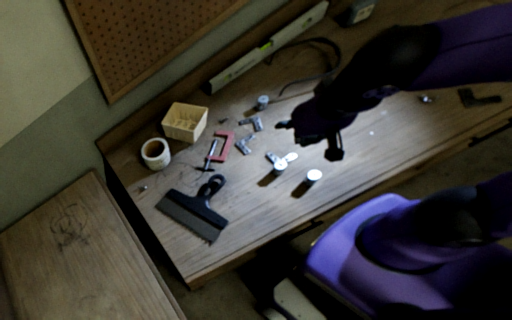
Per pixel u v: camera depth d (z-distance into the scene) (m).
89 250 1.036
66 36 0.723
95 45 0.746
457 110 0.689
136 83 0.899
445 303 0.564
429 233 0.485
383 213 0.651
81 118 0.967
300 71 0.895
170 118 1.005
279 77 0.920
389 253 0.579
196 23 0.810
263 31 0.940
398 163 0.708
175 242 0.900
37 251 1.146
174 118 1.029
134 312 0.887
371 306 0.611
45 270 1.097
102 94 0.918
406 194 1.334
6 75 0.745
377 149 0.737
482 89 0.680
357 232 0.662
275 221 0.790
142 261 0.930
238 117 0.939
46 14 0.664
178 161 0.988
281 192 0.807
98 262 1.003
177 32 0.810
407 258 0.552
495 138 1.258
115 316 0.911
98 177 1.127
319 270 0.672
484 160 1.251
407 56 0.288
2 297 1.087
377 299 0.610
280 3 0.897
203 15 0.797
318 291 1.175
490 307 0.393
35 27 0.677
